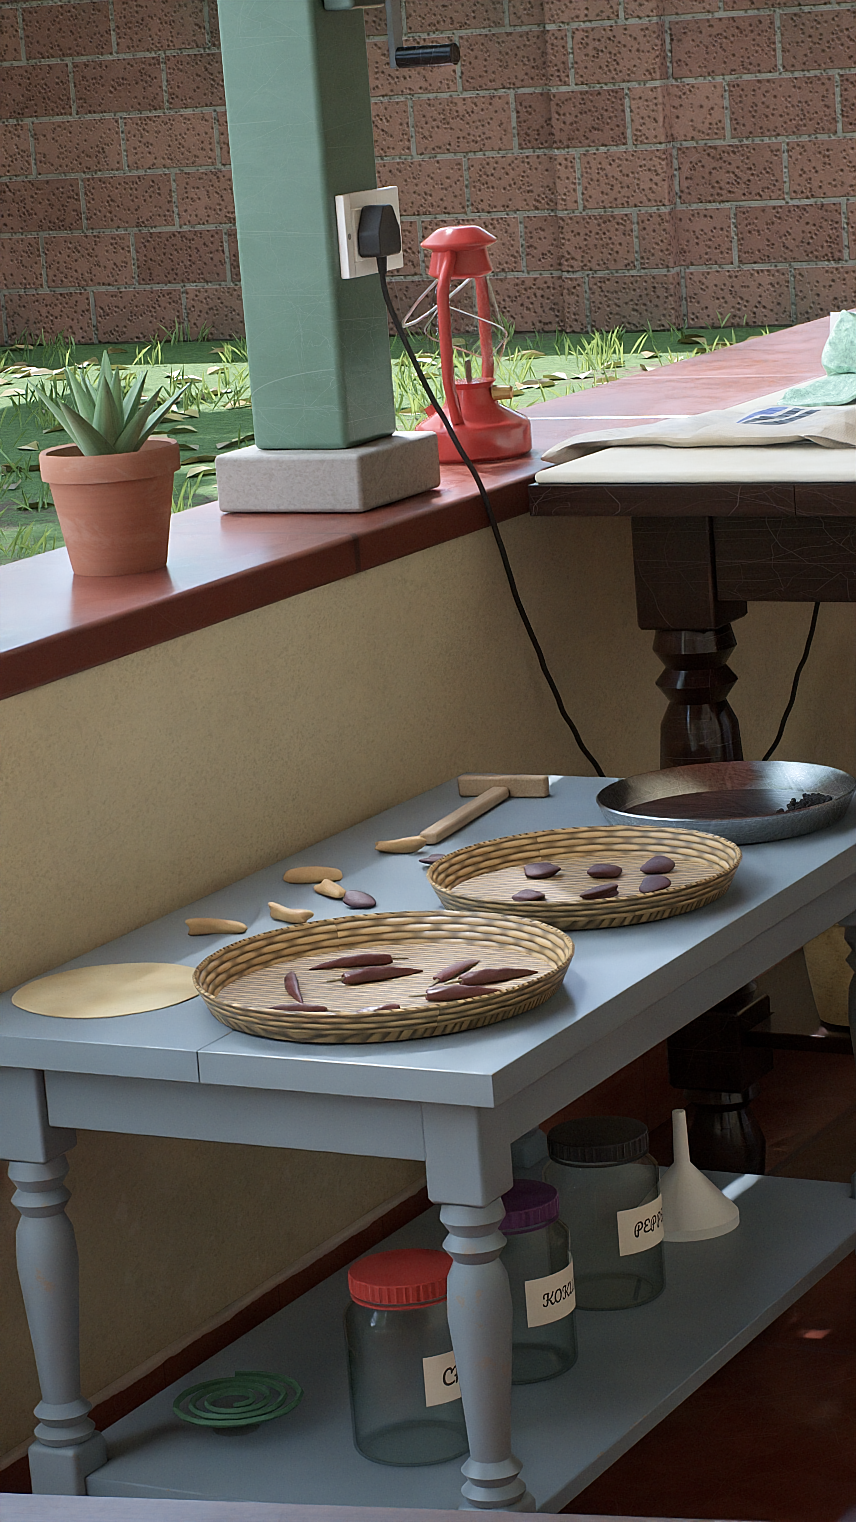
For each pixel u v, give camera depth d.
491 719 3.855
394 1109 2.766
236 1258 3.436
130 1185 3.272
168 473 3.405
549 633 3.968
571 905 3.035
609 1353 3.162
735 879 3.185
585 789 3.579
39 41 14.326
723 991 3.130
